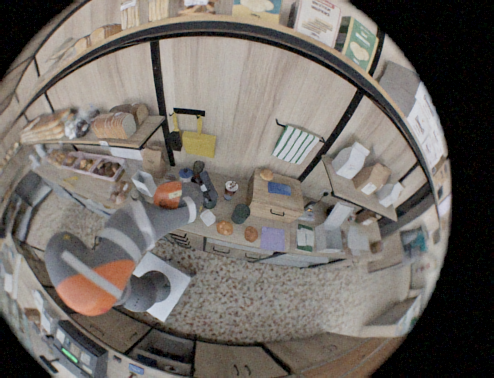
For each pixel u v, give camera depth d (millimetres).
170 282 833
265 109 593
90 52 182
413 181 344
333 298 1258
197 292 1385
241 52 378
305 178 904
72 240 197
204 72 494
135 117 620
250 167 975
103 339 439
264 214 891
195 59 439
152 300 489
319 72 331
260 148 813
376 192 558
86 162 1007
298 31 118
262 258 1201
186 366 498
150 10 119
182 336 967
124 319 891
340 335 670
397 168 420
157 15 139
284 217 864
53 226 1510
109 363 293
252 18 125
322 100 436
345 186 545
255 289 1423
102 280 176
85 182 1000
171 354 808
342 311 1100
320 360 369
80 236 1538
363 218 886
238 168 1015
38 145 1075
